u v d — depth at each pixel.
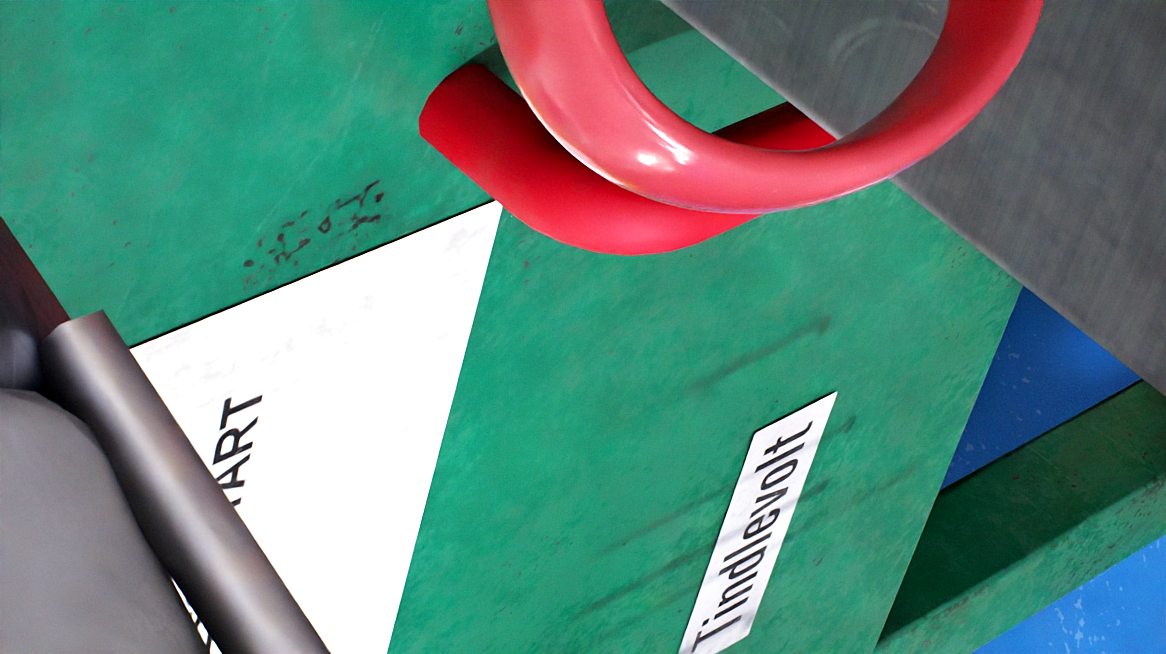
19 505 0.061
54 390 0.067
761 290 0.709
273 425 0.597
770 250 0.700
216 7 0.507
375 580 0.665
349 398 0.611
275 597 0.065
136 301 0.542
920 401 0.814
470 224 0.602
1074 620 1.183
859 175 0.325
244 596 0.065
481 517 0.682
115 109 0.505
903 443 0.823
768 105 0.657
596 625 0.759
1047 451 1.047
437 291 0.609
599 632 0.763
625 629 0.772
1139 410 1.075
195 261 0.547
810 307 0.732
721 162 0.313
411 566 0.673
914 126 0.331
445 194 0.590
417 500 0.656
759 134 0.572
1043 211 0.383
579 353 0.667
